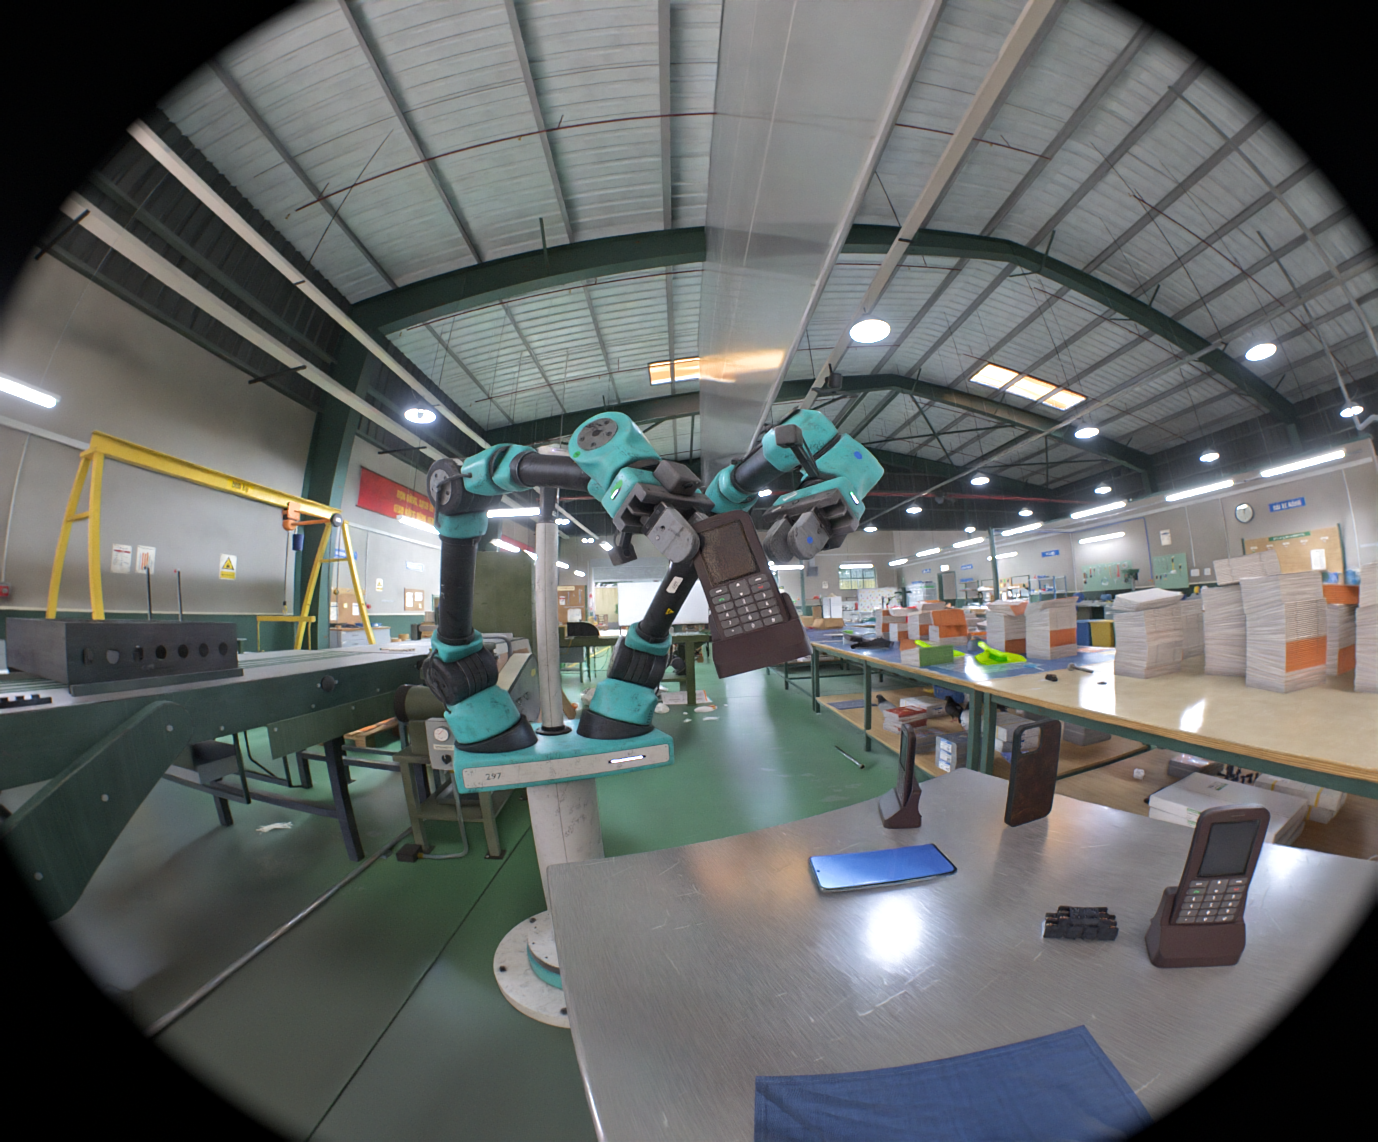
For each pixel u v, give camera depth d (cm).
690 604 964.6
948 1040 17.0
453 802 163.3
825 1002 23.4
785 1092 14.8
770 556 46.0
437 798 162.3
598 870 45.7
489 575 380.3
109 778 43.7
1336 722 43.1
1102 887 29.3
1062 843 39.8
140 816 102.3
